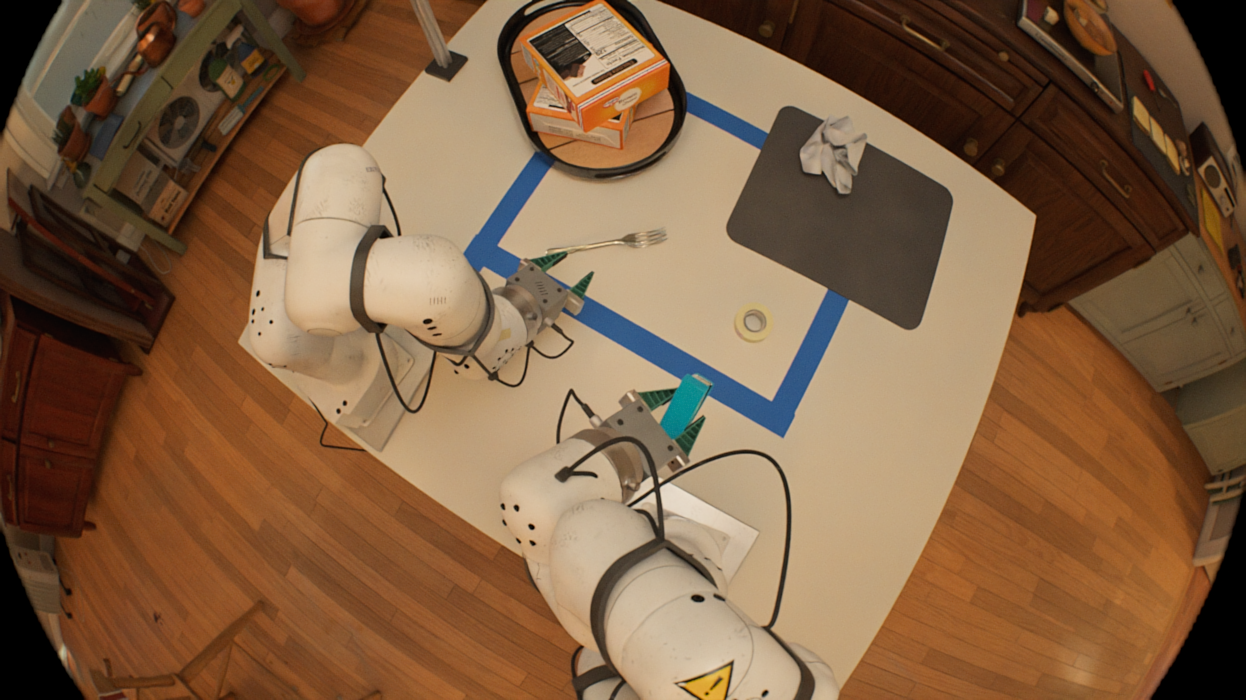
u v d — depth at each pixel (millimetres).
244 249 1665
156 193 1461
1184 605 1179
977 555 1395
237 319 1610
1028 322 1547
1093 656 1245
